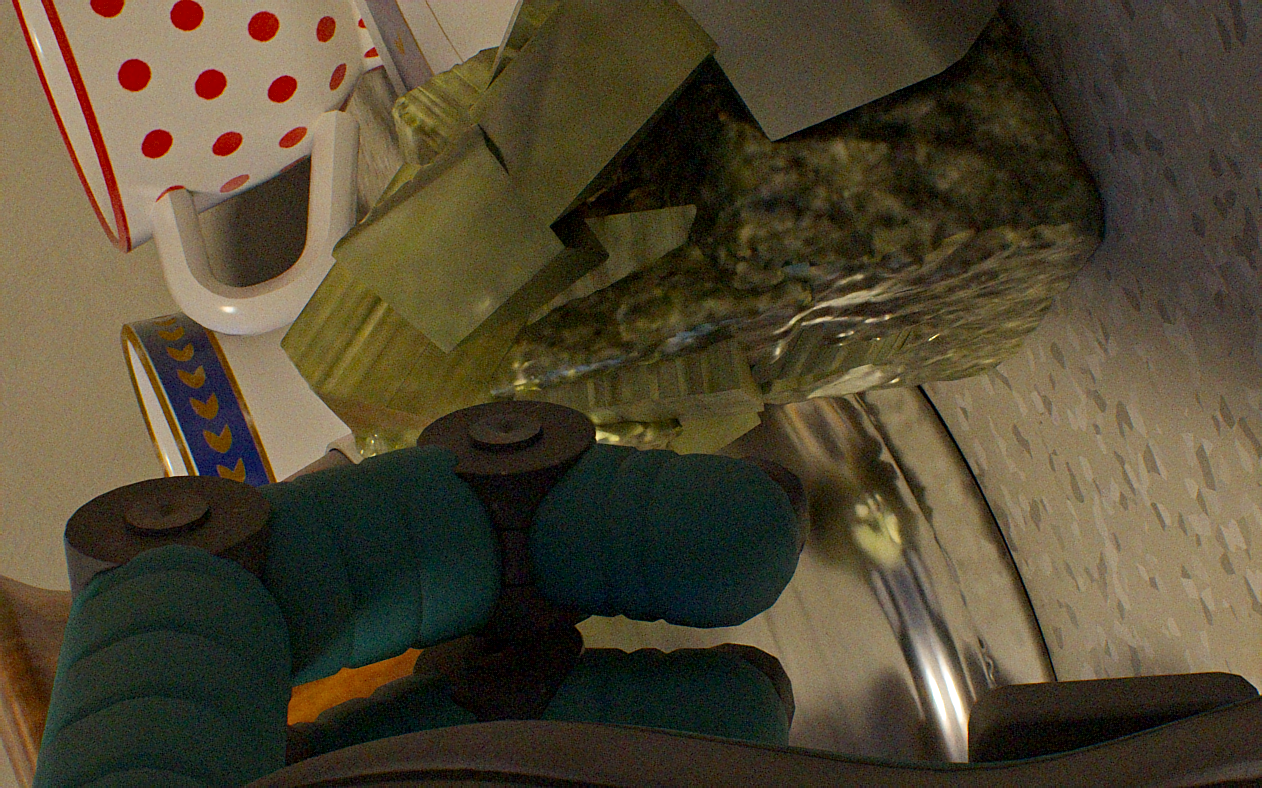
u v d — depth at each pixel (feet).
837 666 1.096
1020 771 0.509
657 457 0.735
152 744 0.620
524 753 0.539
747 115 0.918
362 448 0.969
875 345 0.974
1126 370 0.949
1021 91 0.924
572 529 0.729
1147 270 0.905
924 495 1.113
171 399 1.975
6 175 2.193
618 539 0.726
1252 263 0.836
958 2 0.921
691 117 0.927
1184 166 0.855
